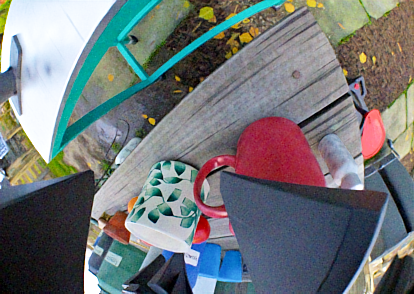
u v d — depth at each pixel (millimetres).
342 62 604
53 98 143
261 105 144
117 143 1443
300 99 129
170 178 181
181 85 968
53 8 69
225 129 169
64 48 99
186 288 143
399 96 475
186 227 150
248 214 59
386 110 601
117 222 367
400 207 371
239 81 135
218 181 220
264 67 122
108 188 333
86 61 127
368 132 456
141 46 852
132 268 887
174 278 146
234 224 69
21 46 97
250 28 676
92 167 1906
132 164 245
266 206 50
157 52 861
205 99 154
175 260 170
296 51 105
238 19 513
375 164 874
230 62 127
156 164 206
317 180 78
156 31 780
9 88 121
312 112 132
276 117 142
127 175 270
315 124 138
